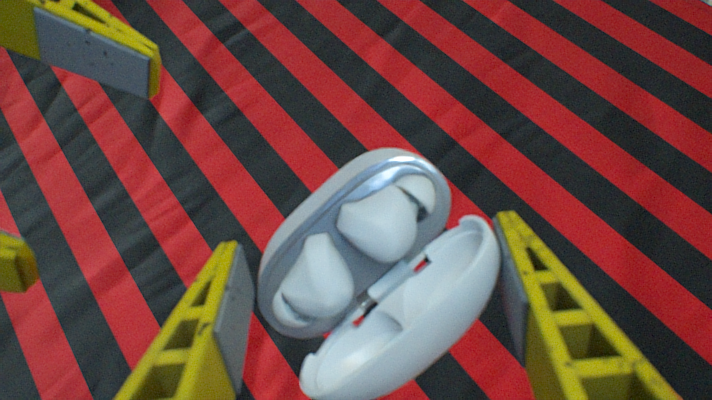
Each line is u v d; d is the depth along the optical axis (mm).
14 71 709
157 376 122
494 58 622
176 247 542
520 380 439
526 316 126
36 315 522
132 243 551
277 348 477
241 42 686
